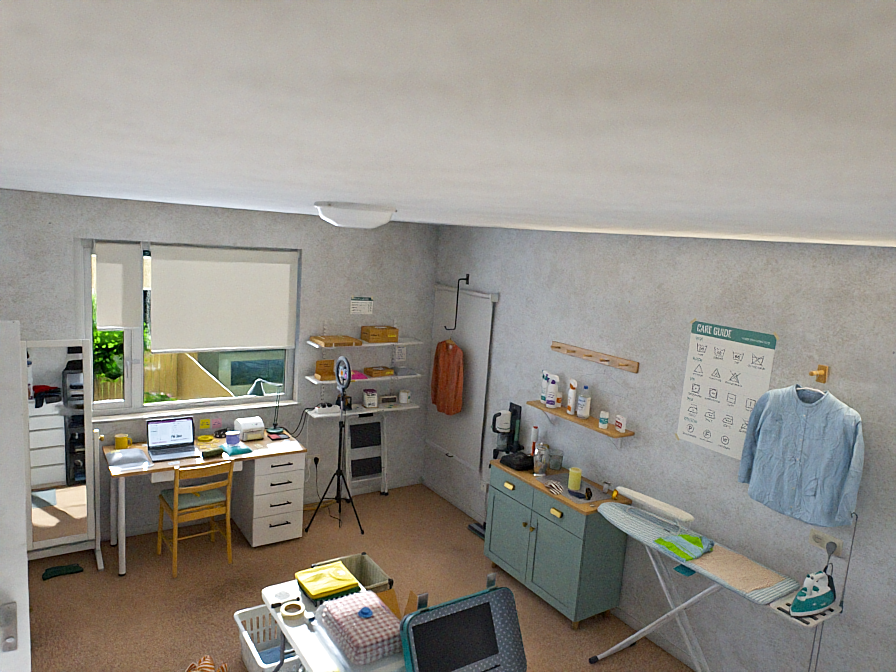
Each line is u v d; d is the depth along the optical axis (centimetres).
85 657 344.7
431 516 548.2
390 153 76.0
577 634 396.8
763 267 330.5
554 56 31.9
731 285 345.6
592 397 432.3
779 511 316.1
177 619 383.0
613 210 158.0
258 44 33.6
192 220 465.6
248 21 29.8
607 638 394.9
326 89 43.3
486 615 272.5
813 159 57.9
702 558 320.4
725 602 353.7
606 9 25.1
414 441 608.4
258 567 447.2
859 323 293.3
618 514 366.7
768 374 329.6
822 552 309.8
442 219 363.5
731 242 345.0
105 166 132.8
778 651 329.3
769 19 24.9
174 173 139.0
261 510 467.6
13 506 204.9
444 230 577.0
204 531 493.1
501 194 130.8
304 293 522.5
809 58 29.3
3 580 206.8
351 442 563.9
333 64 36.6
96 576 421.9
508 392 507.0
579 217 210.7
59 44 36.5
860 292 292.6
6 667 211.5
